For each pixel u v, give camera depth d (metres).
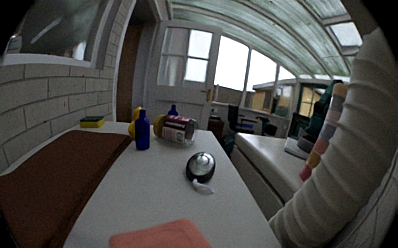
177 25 1.179
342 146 0.062
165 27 1.170
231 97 6.172
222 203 0.163
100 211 0.102
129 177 0.179
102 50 0.433
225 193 0.184
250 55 2.089
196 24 1.199
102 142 0.222
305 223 0.082
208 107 1.639
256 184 0.355
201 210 0.147
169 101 1.563
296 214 0.100
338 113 0.145
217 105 2.399
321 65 1.192
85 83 0.368
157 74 1.404
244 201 0.168
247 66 2.175
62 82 0.226
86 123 0.322
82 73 0.327
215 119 2.223
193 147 0.335
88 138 0.224
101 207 0.108
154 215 0.126
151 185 0.175
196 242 0.081
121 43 0.557
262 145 0.438
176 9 1.327
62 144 0.165
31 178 0.051
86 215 0.086
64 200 0.070
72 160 0.138
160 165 0.231
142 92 1.547
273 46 1.704
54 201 0.058
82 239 0.057
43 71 0.117
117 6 0.330
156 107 1.568
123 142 0.268
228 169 0.254
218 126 2.167
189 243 0.080
